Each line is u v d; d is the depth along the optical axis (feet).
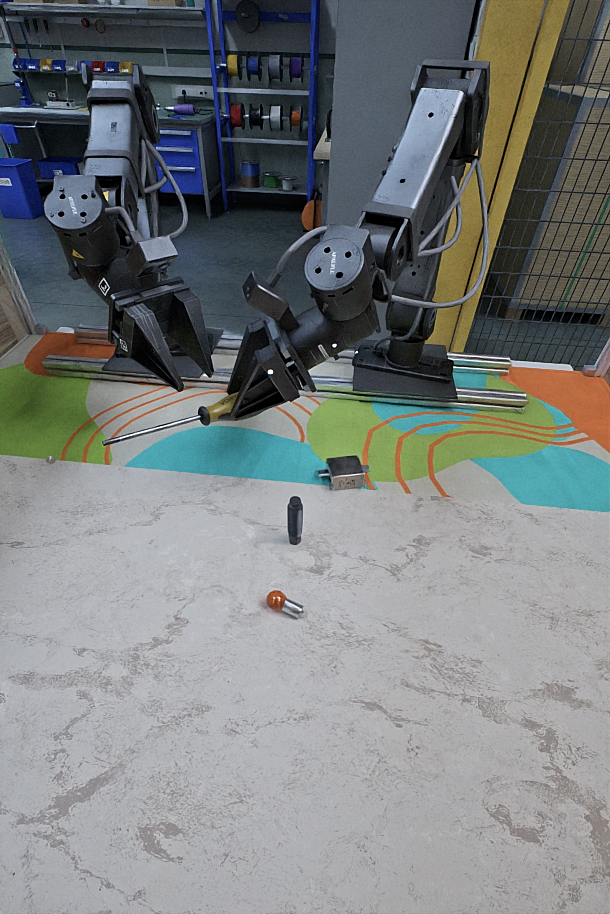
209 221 14.393
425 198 1.709
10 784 1.314
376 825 1.264
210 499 2.141
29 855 1.202
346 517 2.078
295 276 11.213
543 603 1.780
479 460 2.386
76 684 1.520
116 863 1.194
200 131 12.913
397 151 1.742
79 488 2.174
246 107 14.343
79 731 1.418
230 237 13.288
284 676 1.554
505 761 1.384
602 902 1.160
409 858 1.214
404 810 1.290
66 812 1.270
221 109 14.446
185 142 13.137
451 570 1.882
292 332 1.659
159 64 13.834
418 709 1.486
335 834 1.248
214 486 2.203
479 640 1.663
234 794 1.309
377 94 5.332
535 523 2.077
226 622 1.693
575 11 10.735
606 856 1.226
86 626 1.669
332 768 1.361
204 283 10.770
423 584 1.830
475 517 2.096
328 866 1.199
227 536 1.984
